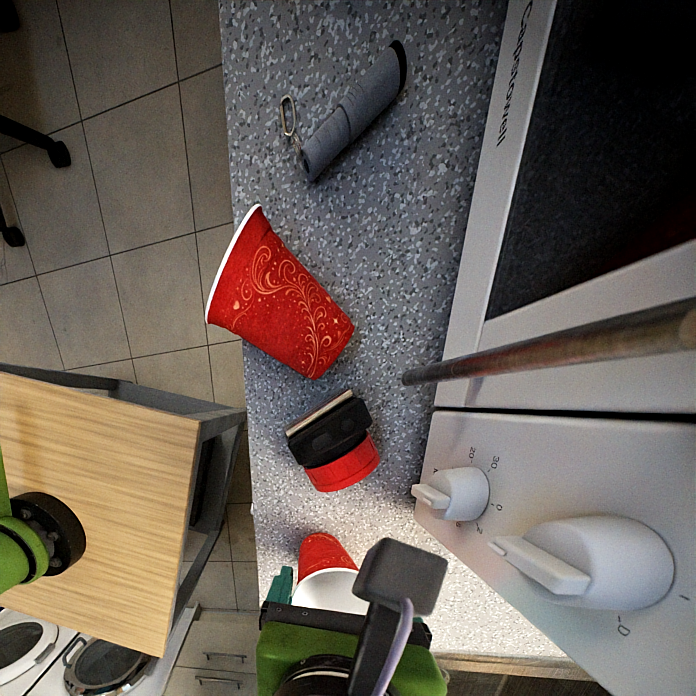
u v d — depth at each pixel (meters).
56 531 0.500
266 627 0.176
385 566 0.102
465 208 0.209
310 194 0.221
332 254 0.233
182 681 1.158
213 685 1.125
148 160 0.880
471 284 0.198
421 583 0.098
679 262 0.095
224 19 0.194
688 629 0.094
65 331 1.142
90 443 0.465
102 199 0.942
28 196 0.978
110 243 0.989
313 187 0.219
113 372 1.173
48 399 0.447
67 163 0.902
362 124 0.192
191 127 0.832
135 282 1.024
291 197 0.224
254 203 0.230
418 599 0.096
